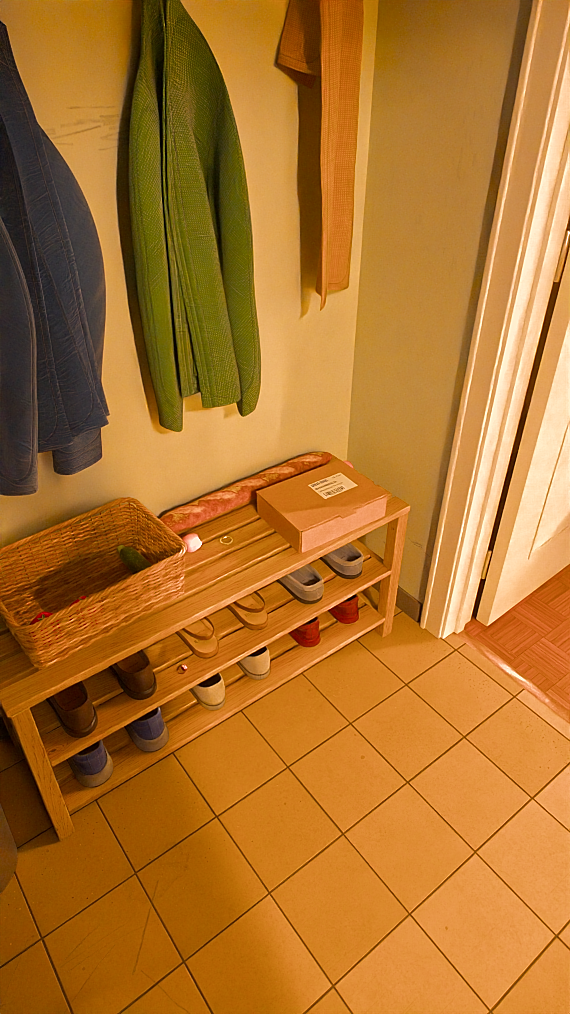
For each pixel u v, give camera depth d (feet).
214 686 5.057
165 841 4.641
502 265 4.192
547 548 6.316
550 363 4.693
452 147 4.215
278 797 4.907
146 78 3.320
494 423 4.835
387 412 5.643
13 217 3.247
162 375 4.161
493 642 6.142
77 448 4.182
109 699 5.072
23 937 4.152
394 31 4.250
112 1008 3.855
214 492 5.248
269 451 5.658
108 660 4.050
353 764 5.128
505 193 3.986
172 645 4.970
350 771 5.079
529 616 6.413
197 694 5.211
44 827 4.720
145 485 5.006
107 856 4.557
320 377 5.605
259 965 4.032
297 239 4.774
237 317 4.190
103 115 3.593
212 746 5.252
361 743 5.277
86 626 4.008
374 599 6.596
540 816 4.795
